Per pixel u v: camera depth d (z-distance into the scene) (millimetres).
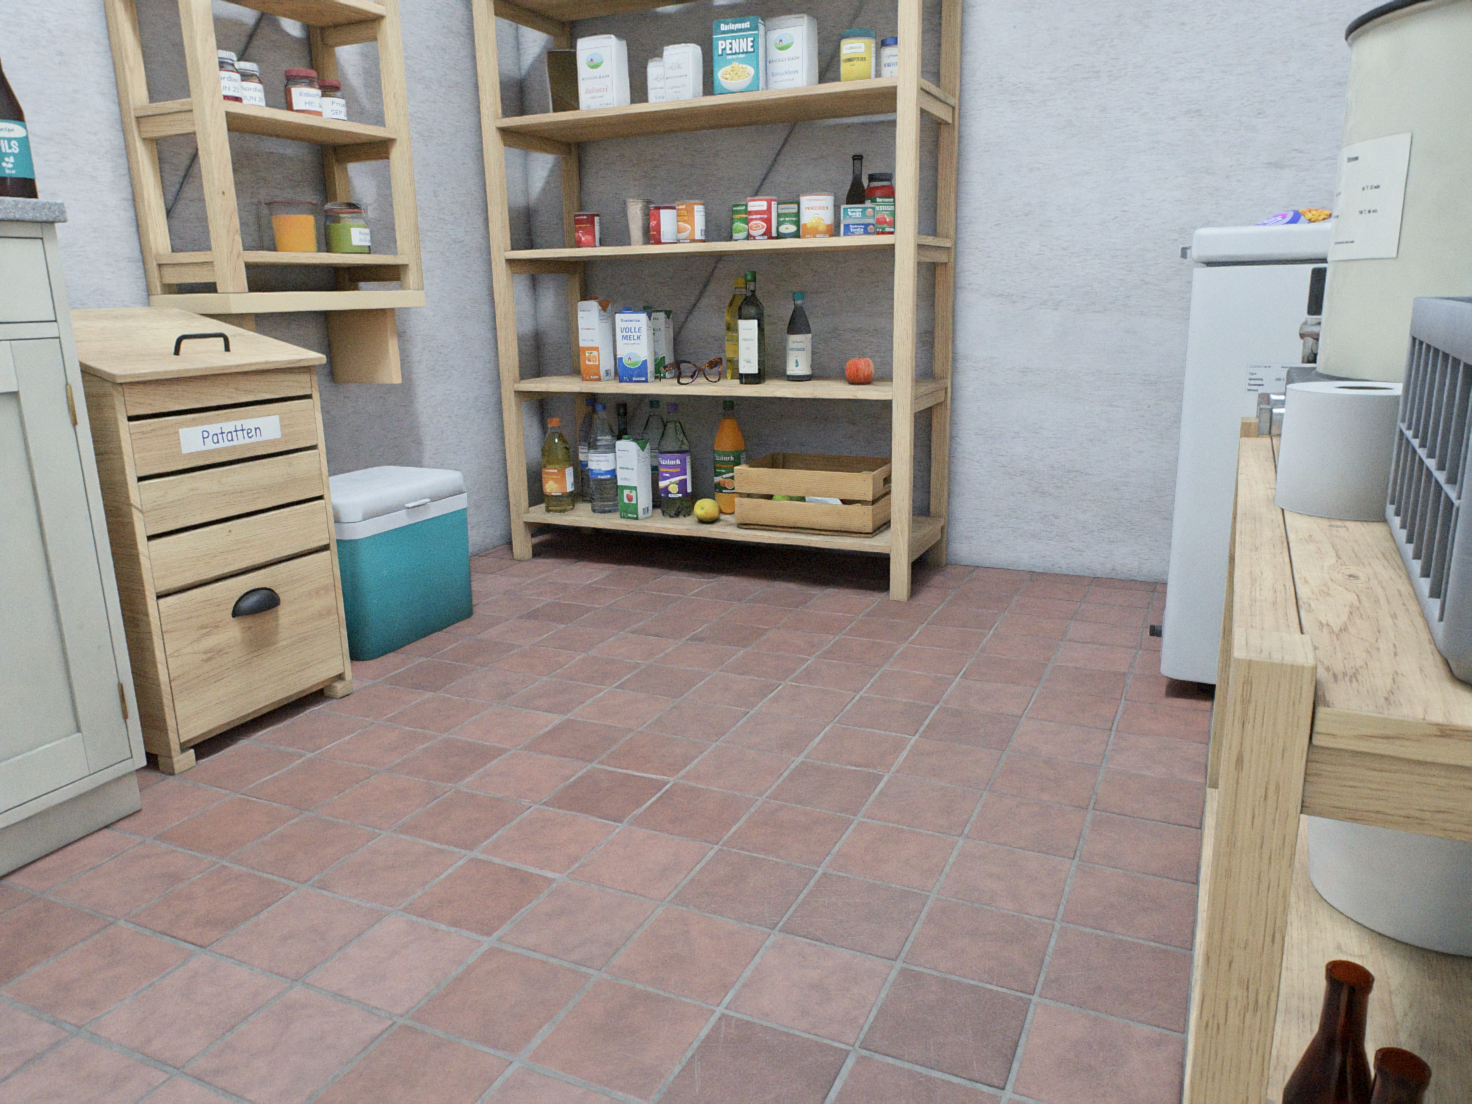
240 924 1332
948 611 2541
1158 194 2539
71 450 1462
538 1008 1164
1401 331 897
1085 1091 1026
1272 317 1761
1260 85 2401
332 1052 1101
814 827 1538
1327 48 2332
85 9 2009
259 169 2389
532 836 1532
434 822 1578
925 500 2961
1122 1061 1064
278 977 1228
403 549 2335
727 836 1522
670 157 3053
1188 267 2547
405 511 2328
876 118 2781
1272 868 492
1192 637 1932
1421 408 668
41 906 1380
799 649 2298
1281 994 976
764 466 2956
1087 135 2576
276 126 2224
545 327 3368
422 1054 1096
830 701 2004
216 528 1784
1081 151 2589
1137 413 2672
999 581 2788
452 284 3003
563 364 3370
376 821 1584
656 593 2753
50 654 1468
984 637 2351
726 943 1270
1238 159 2452
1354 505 820
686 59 2645
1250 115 2422
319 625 2007
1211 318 1800
